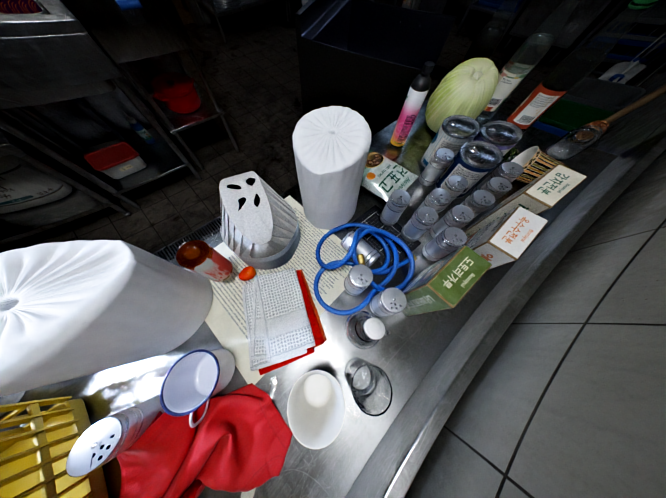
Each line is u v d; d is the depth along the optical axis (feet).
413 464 0.953
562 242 1.469
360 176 1.422
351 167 1.215
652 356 0.791
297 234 1.576
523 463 0.777
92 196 4.420
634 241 1.265
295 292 1.399
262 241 1.174
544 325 1.153
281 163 6.021
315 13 3.005
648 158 1.800
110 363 0.968
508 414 0.920
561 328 1.073
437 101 2.063
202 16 9.087
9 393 0.779
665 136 1.900
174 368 1.106
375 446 1.170
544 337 1.093
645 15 7.082
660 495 0.596
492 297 1.475
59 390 1.284
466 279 1.026
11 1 3.276
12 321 0.755
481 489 0.808
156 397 1.186
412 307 1.298
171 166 5.045
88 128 5.102
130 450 1.040
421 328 1.440
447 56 8.726
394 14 3.358
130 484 1.110
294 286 1.412
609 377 0.807
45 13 3.107
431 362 1.351
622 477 0.640
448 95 1.971
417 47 3.504
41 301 0.791
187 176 5.698
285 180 5.727
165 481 1.055
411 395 1.266
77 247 0.931
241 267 1.617
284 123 6.840
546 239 1.641
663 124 2.573
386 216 1.714
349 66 2.887
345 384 1.285
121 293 0.840
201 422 1.174
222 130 6.592
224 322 1.433
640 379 0.760
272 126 6.756
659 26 6.969
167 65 5.172
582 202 1.782
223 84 7.673
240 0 8.639
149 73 5.083
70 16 3.122
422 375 1.318
